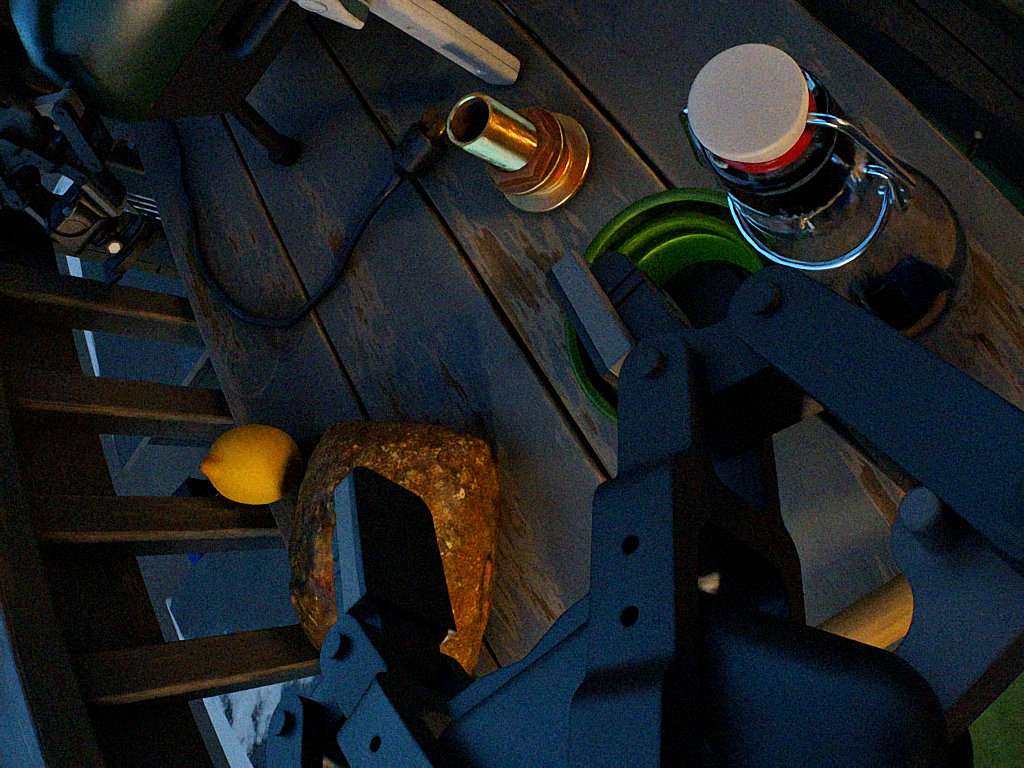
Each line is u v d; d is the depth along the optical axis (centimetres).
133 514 56.8
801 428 39.1
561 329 47.7
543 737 9.5
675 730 7.6
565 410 47.8
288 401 61.5
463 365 51.7
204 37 47.5
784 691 7.6
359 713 11.4
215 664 53.6
